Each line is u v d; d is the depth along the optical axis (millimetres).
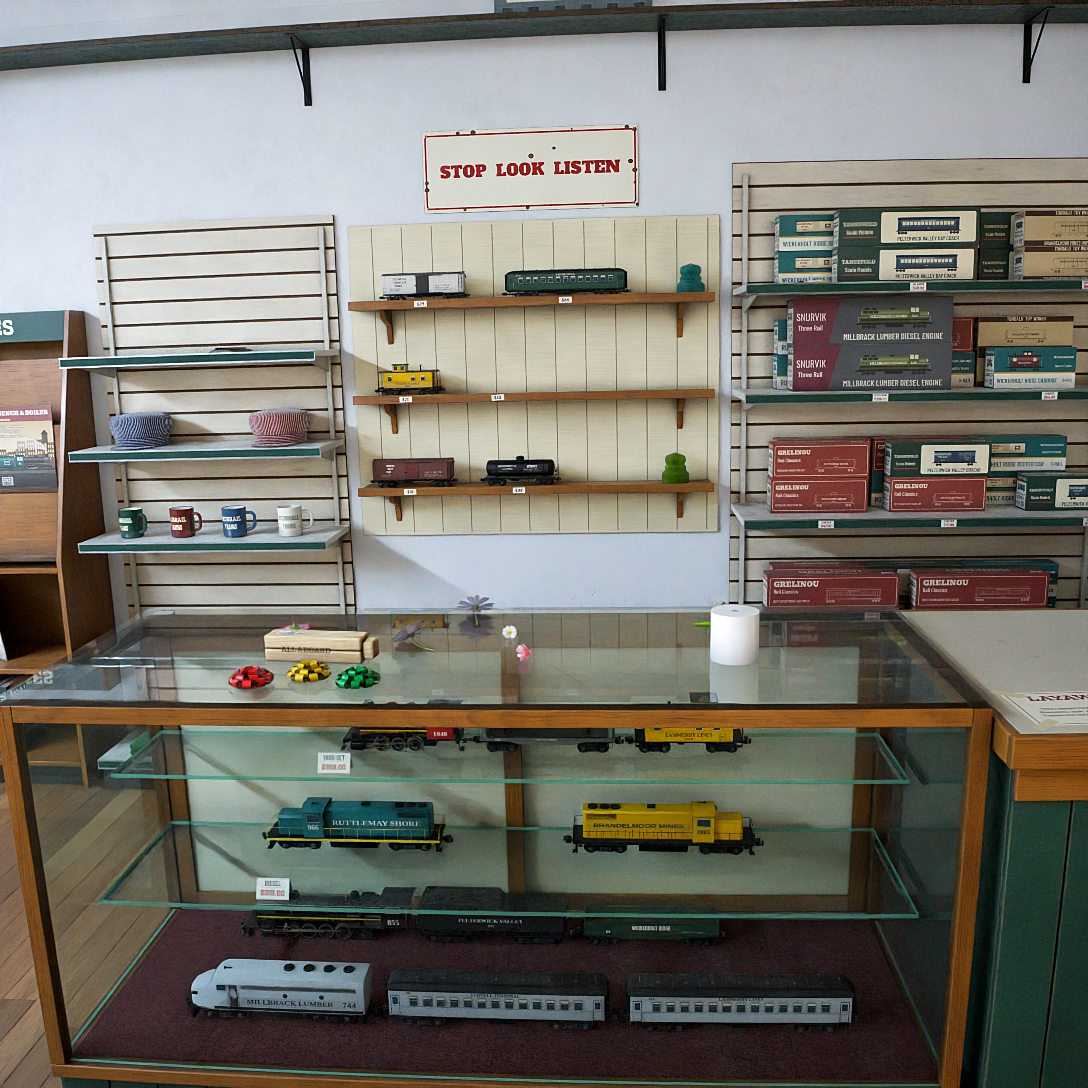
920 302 3065
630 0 3173
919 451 3167
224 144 3364
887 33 3160
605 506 3502
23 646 3707
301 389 3493
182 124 3360
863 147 3232
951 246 3042
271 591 3640
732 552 3501
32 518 3406
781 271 3212
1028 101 3169
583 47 3231
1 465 3457
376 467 3409
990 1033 1541
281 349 3471
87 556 3521
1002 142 3199
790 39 3184
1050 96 3161
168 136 3371
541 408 3452
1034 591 3225
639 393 3263
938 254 3049
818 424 3405
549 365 3423
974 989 1610
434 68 3274
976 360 3231
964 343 3214
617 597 3573
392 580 3616
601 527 3517
